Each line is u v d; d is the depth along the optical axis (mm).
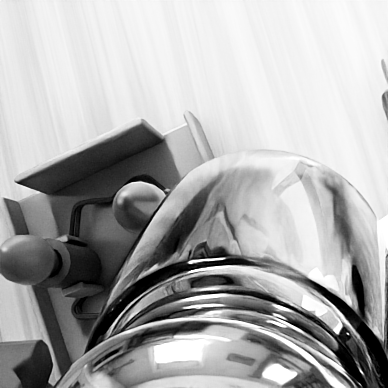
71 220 338
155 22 357
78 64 365
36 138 364
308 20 336
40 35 375
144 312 82
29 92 370
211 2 351
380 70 322
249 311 74
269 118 332
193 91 345
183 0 355
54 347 323
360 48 326
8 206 341
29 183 325
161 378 60
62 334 336
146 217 259
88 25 368
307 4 337
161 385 60
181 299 79
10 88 374
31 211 352
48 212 350
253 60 340
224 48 345
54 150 360
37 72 371
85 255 316
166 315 76
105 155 327
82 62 365
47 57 371
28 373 80
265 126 332
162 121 347
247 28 343
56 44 371
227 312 74
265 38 340
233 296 78
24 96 371
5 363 79
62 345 331
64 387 66
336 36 330
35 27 376
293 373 61
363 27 328
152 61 354
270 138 330
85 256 315
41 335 344
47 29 374
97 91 360
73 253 303
